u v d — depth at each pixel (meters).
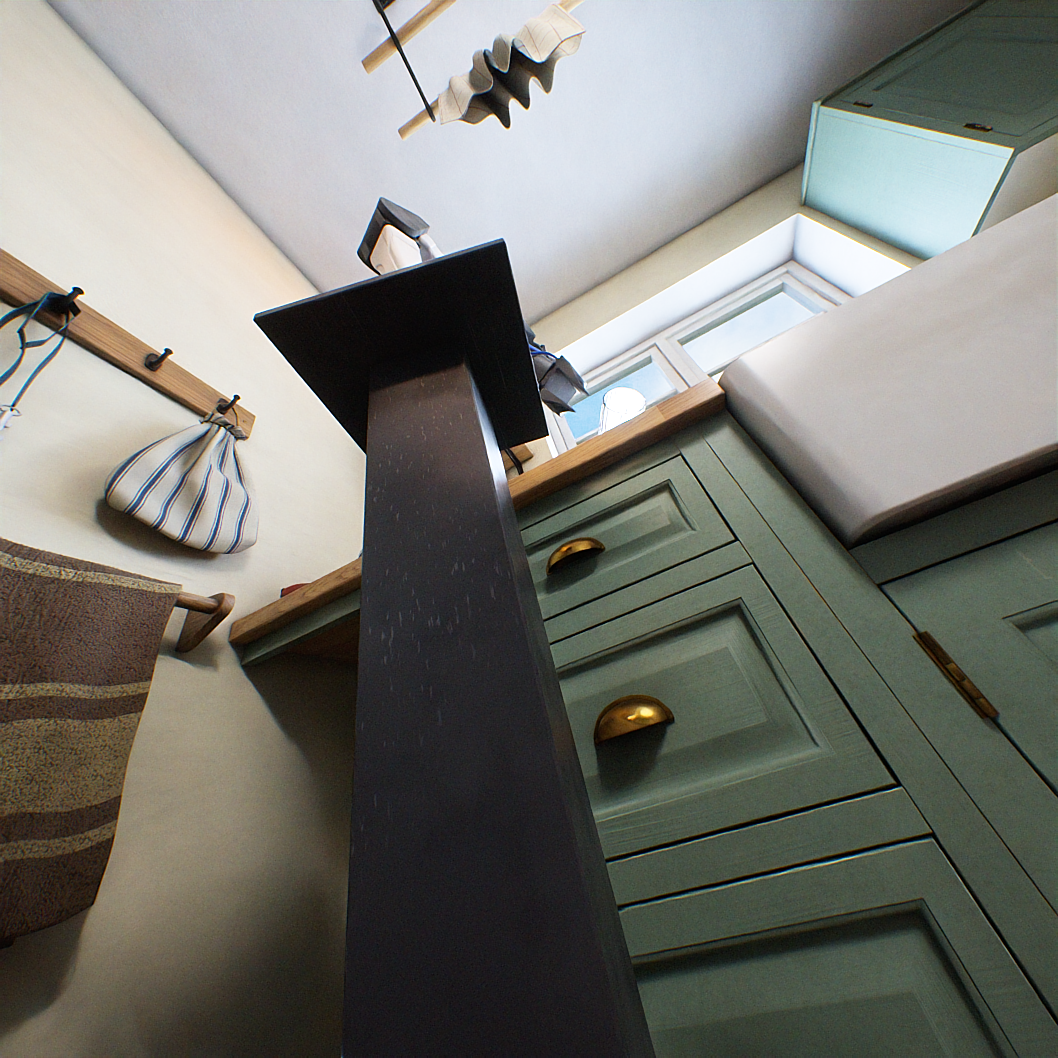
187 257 0.995
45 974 0.393
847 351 0.434
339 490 1.141
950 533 0.356
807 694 0.343
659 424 0.516
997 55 1.035
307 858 0.651
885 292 0.449
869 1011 0.256
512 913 0.143
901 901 0.270
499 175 1.418
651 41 1.247
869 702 0.324
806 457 0.408
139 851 0.486
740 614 0.403
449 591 0.224
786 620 0.376
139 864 0.481
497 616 0.210
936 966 0.256
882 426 0.382
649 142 1.452
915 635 0.331
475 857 0.154
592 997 0.128
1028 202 0.988
